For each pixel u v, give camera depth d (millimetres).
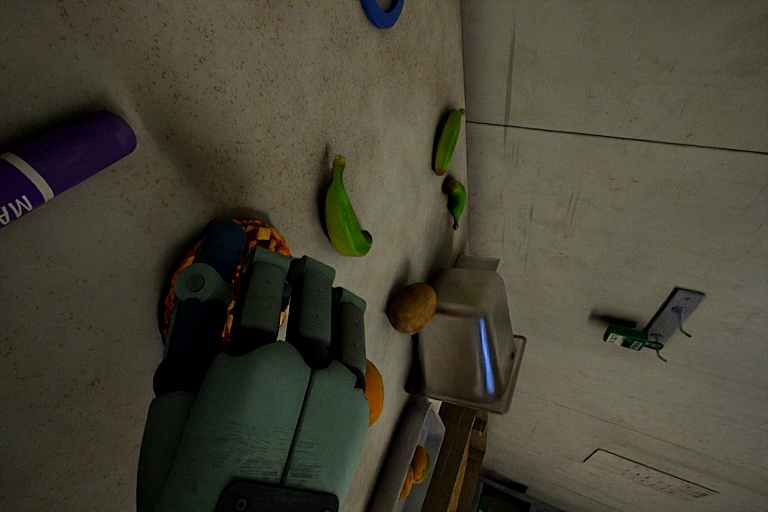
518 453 2228
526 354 1185
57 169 120
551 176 635
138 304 171
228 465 96
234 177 205
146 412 187
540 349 1123
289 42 220
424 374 581
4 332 129
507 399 551
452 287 563
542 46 485
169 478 97
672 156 528
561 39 470
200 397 105
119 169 151
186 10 162
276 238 235
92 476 169
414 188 454
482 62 532
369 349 434
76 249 144
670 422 1157
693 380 934
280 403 107
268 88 213
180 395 109
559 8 446
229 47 185
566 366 1142
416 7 357
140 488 100
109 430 171
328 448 111
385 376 506
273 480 100
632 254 697
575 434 1581
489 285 553
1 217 110
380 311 440
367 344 426
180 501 93
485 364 528
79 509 167
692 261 655
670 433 1216
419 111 417
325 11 242
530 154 618
